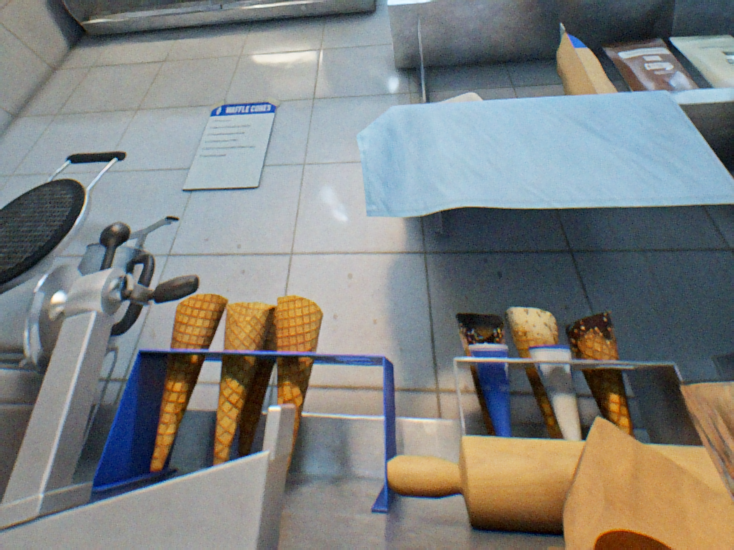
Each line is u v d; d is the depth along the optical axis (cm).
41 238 68.9
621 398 48.5
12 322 31.7
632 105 63.4
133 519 23.0
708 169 54.3
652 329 62.8
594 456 29.6
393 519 35.3
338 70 116.1
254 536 21.9
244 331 50.9
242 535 21.9
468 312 67.9
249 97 113.1
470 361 46.2
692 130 58.8
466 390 60.6
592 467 28.9
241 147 99.8
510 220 78.1
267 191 90.3
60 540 22.8
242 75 120.4
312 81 114.2
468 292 70.1
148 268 59.7
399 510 38.2
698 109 64.0
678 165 55.3
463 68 109.7
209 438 58.5
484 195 55.4
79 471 50.4
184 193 93.0
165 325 73.1
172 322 73.3
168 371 49.6
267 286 75.5
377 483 49.7
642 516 24.8
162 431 46.0
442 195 57.0
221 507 22.8
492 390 45.8
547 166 58.0
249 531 22.0
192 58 129.9
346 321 69.5
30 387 29.9
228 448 44.7
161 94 119.2
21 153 109.6
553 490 33.3
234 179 93.3
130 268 61.7
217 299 54.8
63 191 77.8
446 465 36.3
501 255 73.7
